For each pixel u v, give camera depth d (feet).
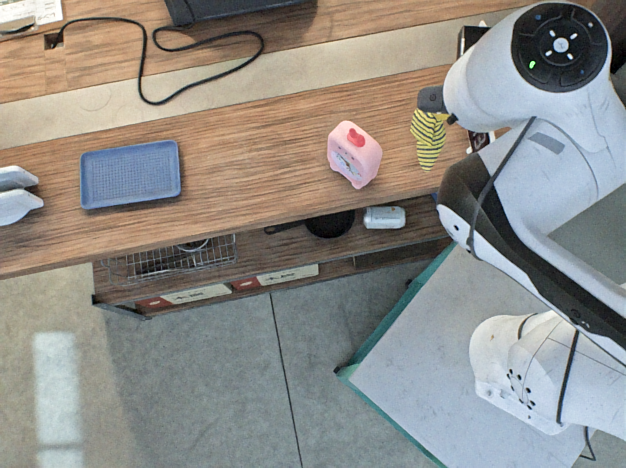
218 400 5.642
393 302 5.931
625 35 3.658
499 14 3.550
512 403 2.806
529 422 2.778
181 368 5.747
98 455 5.493
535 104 1.230
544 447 2.767
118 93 3.407
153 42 3.528
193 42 3.524
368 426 5.543
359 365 2.910
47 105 3.388
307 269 5.372
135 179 3.210
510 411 2.795
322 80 3.415
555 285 1.171
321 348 5.790
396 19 3.556
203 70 3.450
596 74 1.149
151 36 3.523
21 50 3.525
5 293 6.021
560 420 1.724
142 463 5.464
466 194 1.319
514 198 1.284
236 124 3.328
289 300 5.954
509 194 1.288
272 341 5.820
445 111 1.899
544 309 2.983
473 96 1.433
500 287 3.025
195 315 5.917
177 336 5.850
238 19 3.574
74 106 3.383
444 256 4.166
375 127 3.308
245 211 3.153
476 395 2.850
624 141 1.264
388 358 2.915
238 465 5.447
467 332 2.951
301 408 5.606
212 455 5.479
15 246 3.107
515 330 2.424
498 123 1.547
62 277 6.069
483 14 3.552
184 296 5.382
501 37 1.215
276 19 3.569
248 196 3.181
